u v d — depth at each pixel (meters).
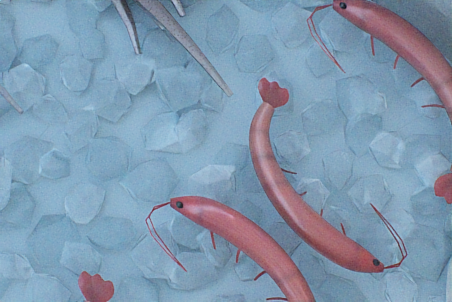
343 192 0.553
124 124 0.556
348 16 0.547
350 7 0.545
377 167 0.556
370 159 0.557
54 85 0.559
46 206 0.548
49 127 0.555
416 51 0.540
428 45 0.540
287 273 0.520
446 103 0.540
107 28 0.565
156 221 0.548
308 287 0.523
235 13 0.568
